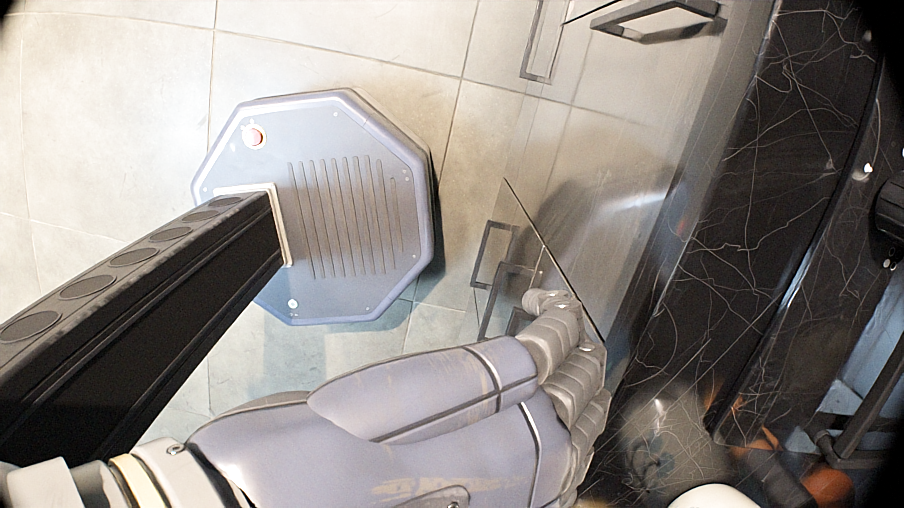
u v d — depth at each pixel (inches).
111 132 41.35
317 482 3.41
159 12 36.93
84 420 14.44
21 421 11.65
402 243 35.04
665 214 9.36
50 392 13.04
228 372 52.72
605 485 11.04
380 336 50.11
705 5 10.48
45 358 13.07
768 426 9.83
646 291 9.54
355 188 33.34
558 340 5.23
